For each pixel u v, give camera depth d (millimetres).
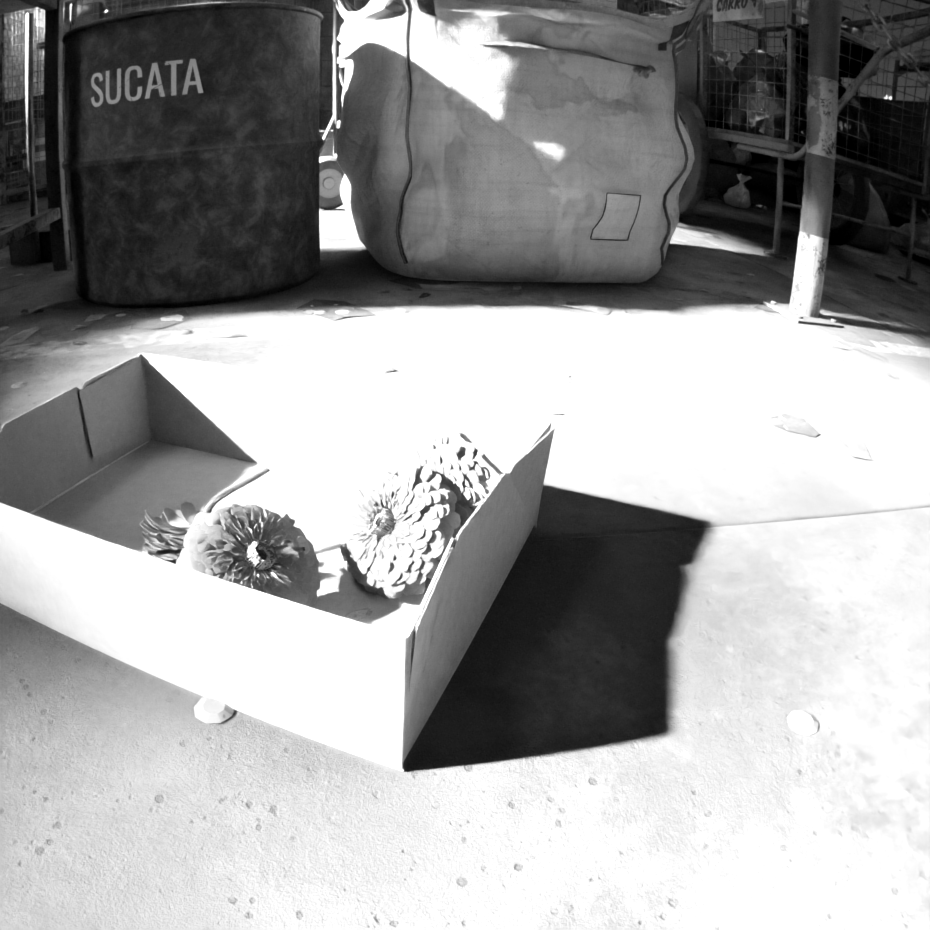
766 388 1024
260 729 445
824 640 516
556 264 1495
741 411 934
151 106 1125
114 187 1207
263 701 440
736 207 3990
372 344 1120
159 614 444
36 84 15804
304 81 1265
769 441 850
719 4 2191
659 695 473
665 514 687
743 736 434
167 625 446
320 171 2460
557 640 526
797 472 777
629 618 547
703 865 349
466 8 1197
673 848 362
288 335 1159
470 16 1208
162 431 795
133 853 354
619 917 325
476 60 1250
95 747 420
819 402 989
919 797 361
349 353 1080
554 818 387
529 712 463
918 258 3328
